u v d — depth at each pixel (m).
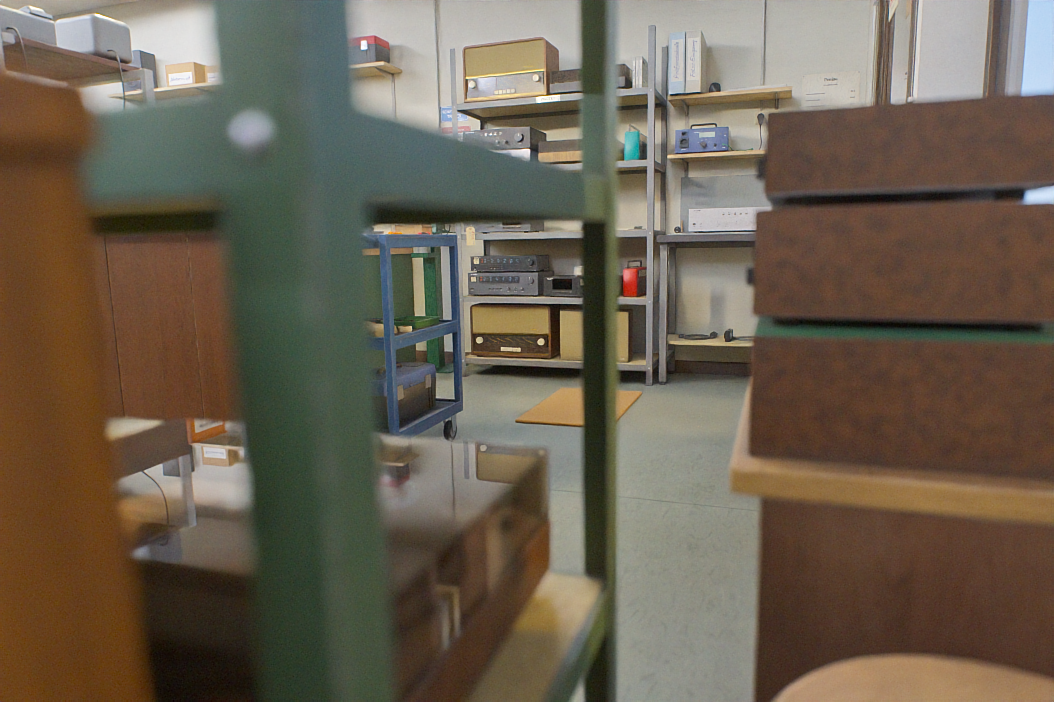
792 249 0.746
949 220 0.689
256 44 0.217
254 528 0.248
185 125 0.235
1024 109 0.656
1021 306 0.678
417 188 0.293
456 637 0.462
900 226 0.705
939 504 0.651
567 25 4.303
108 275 1.997
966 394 0.665
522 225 4.130
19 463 0.188
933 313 0.707
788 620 0.716
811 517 0.692
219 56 0.223
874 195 0.781
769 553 0.711
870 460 0.703
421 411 2.805
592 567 0.697
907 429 0.687
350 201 0.243
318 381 0.230
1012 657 0.652
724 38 4.024
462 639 0.466
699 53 3.798
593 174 0.637
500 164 0.377
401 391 2.627
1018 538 0.635
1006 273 0.679
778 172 0.738
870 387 0.692
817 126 0.719
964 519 0.647
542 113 4.421
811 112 0.719
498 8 4.428
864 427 0.700
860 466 0.702
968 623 0.660
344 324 0.242
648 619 1.550
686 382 4.102
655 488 2.366
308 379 0.230
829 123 0.715
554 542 1.956
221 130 0.227
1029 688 0.542
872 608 0.686
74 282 0.201
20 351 0.187
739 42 4.001
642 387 3.986
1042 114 0.652
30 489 0.191
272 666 0.256
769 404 0.727
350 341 0.246
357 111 0.245
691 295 4.310
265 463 0.242
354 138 0.243
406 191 0.284
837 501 0.681
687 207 4.208
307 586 0.244
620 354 4.102
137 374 2.097
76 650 0.205
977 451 0.670
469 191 0.341
